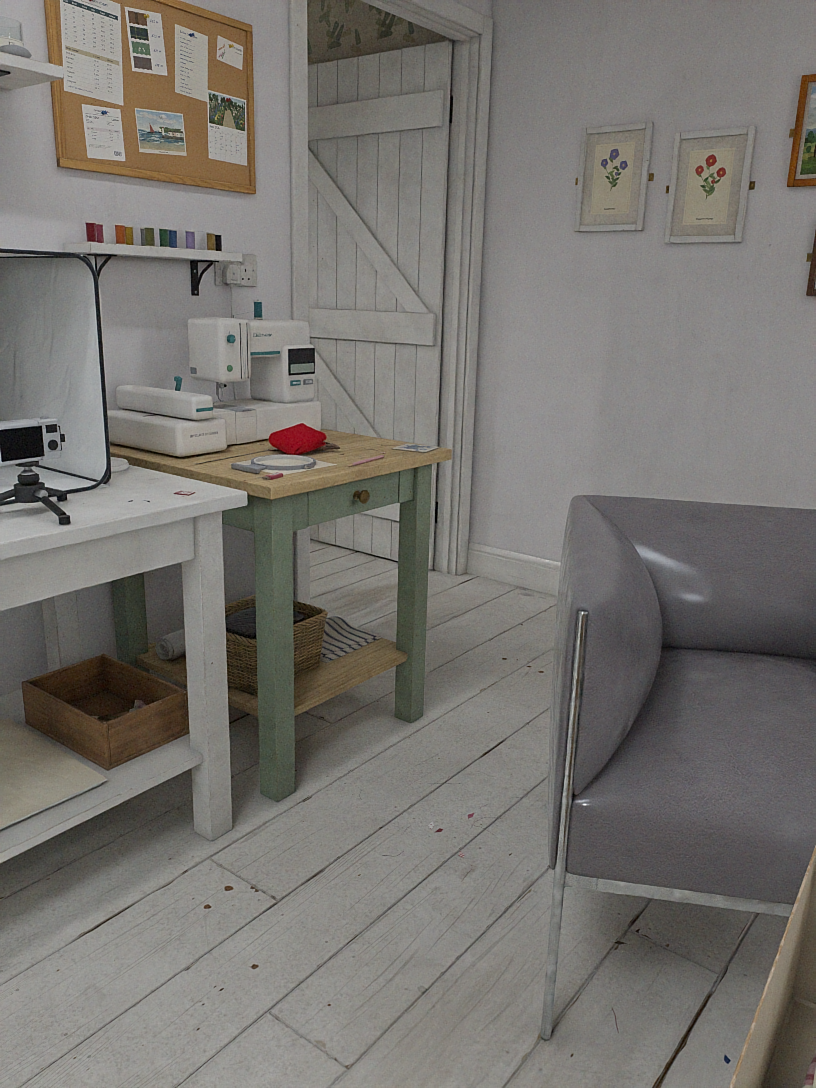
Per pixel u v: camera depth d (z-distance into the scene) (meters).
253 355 2.169
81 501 1.541
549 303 3.155
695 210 2.769
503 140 3.135
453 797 1.997
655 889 1.260
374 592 3.342
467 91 3.086
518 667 2.709
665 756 1.279
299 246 2.527
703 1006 1.431
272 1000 1.412
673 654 1.635
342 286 3.591
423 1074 1.287
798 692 1.422
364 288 3.524
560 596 1.499
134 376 2.191
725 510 1.708
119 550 1.508
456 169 3.185
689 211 2.780
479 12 3.005
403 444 2.202
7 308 1.749
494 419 3.398
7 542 1.293
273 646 1.851
